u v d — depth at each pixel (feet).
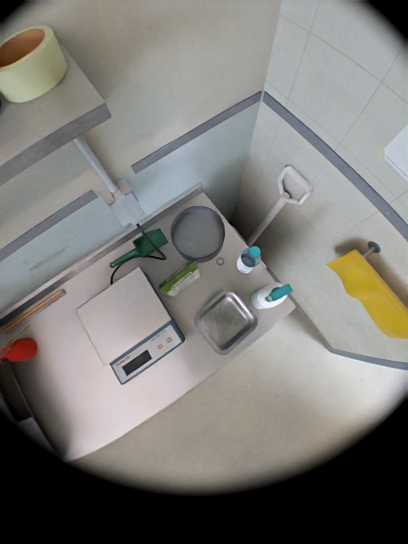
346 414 4.503
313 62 1.759
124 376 2.358
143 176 2.394
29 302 2.788
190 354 2.619
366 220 2.220
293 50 1.844
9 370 2.515
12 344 2.406
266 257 5.289
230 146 2.985
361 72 1.482
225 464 4.301
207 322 2.736
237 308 2.776
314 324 5.008
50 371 2.589
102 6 1.055
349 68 1.540
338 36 1.457
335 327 4.153
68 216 2.167
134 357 2.427
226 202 4.597
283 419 4.592
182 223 3.033
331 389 4.743
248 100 2.412
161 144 2.183
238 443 4.464
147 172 2.383
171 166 2.552
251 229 5.103
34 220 1.929
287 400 4.734
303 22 1.607
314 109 2.035
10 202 1.635
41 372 2.584
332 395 4.693
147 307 2.528
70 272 2.857
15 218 1.777
